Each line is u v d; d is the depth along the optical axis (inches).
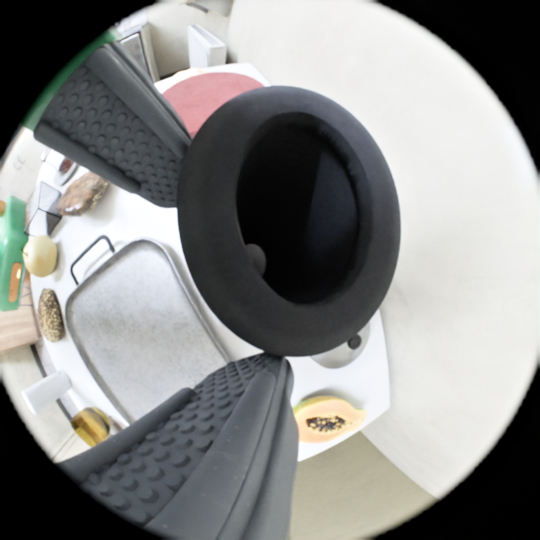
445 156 3.53
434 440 4.80
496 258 2.62
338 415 8.17
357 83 4.95
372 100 5.05
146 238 7.82
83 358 6.55
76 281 6.72
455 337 5.20
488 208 2.51
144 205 8.61
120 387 7.50
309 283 3.24
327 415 7.98
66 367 6.42
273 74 9.80
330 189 2.72
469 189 3.12
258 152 2.30
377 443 14.63
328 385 10.03
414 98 3.07
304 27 3.41
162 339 8.39
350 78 5.02
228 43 10.75
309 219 3.83
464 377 4.13
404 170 5.94
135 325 8.13
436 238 5.68
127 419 6.83
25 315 16.62
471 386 3.39
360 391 10.48
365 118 6.20
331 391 10.06
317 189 3.04
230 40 9.86
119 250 7.51
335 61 4.72
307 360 9.85
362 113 6.15
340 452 17.33
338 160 2.17
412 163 5.32
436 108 2.49
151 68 18.86
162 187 2.19
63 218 7.12
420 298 7.56
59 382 4.88
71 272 6.44
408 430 8.54
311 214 3.67
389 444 11.55
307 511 6.89
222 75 6.37
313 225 3.73
